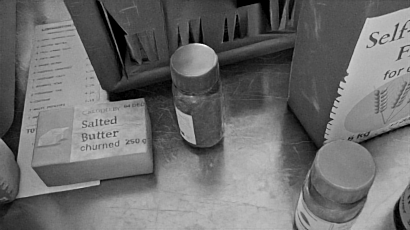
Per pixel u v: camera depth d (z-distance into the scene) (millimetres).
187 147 400
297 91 377
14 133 423
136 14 371
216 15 398
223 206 361
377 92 317
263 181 373
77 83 458
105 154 354
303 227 322
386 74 302
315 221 298
